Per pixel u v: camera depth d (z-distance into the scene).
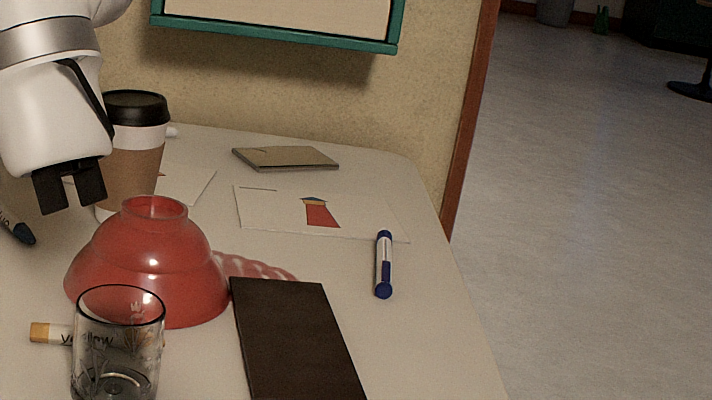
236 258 0.709
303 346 0.573
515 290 1.910
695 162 3.028
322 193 0.853
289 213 0.799
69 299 0.629
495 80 3.979
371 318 0.629
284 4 0.859
